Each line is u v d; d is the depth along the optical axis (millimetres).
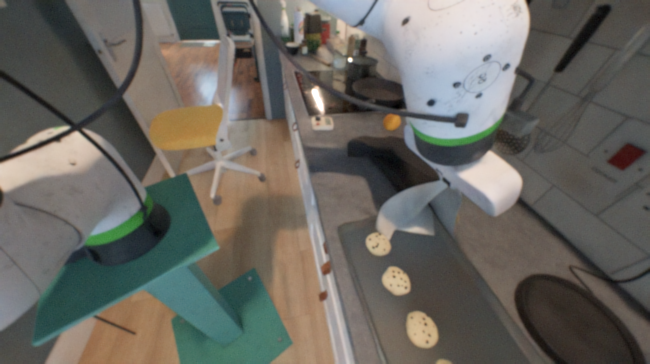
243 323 1151
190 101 2983
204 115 1614
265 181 1933
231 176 1962
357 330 403
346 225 550
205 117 1595
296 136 1555
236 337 1096
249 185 1891
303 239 1535
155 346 1077
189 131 1453
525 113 310
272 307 1210
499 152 716
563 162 557
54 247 281
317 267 1184
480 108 212
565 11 520
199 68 3926
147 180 1719
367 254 511
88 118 241
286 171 2039
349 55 1511
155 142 1385
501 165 294
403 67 220
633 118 440
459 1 167
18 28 959
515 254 528
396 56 232
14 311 246
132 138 1625
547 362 380
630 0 427
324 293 915
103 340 1086
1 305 230
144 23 1782
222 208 1701
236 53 3879
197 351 1061
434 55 181
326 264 732
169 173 1885
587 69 495
